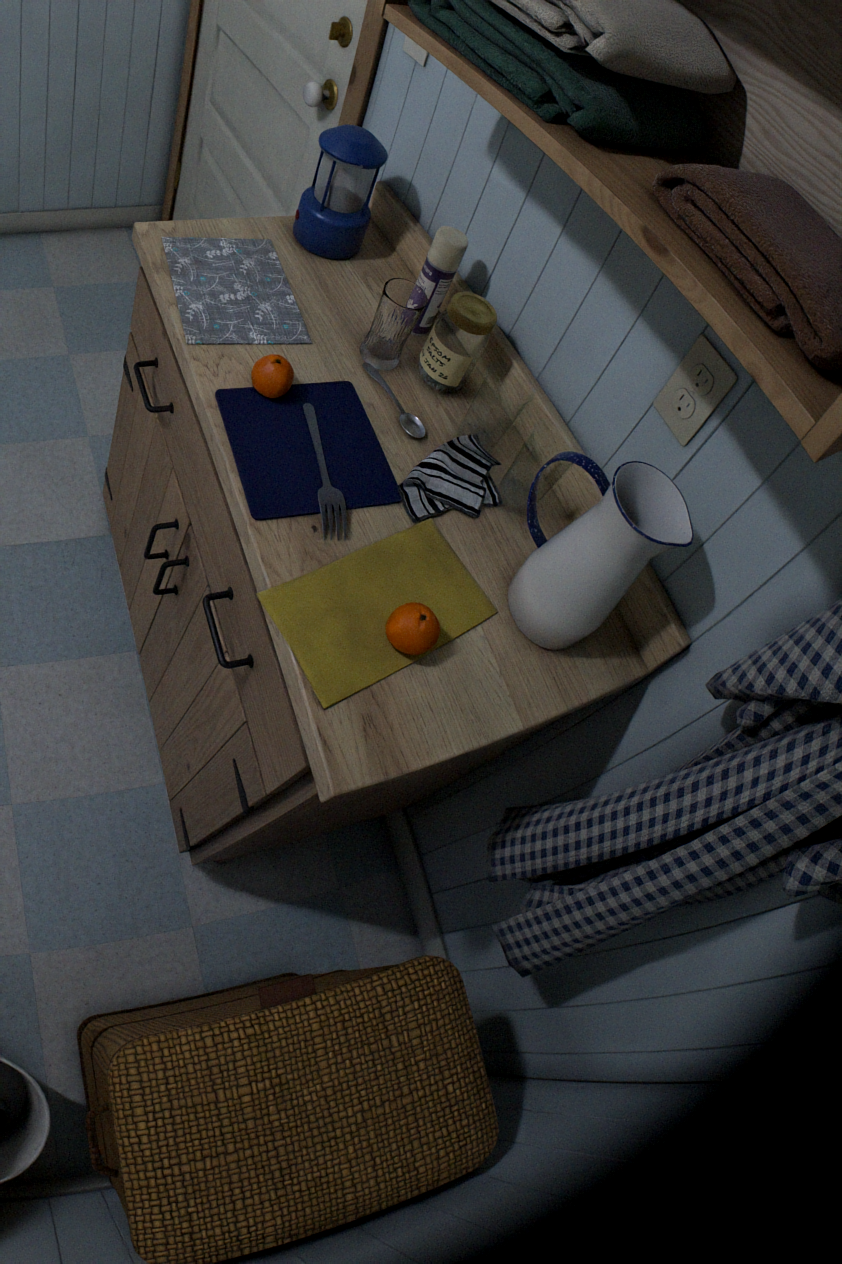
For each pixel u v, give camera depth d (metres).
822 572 0.416
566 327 0.825
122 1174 0.455
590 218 0.766
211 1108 0.500
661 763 0.580
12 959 1.043
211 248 1.206
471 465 0.852
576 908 0.507
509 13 0.593
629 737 0.643
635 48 0.482
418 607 0.678
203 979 0.994
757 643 0.482
